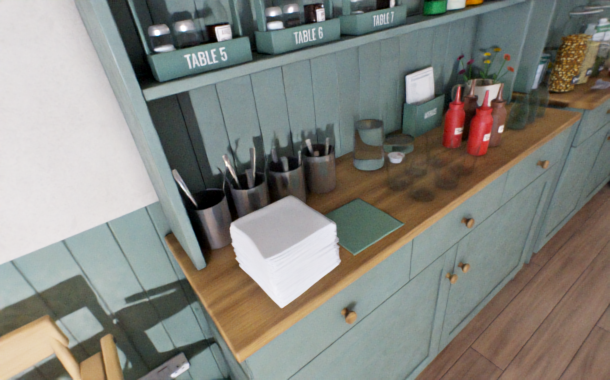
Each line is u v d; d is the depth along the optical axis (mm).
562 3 1712
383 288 802
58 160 661
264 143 924
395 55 1112
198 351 1096
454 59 1328
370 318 821
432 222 805
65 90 626
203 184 857
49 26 581
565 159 1433
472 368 1344
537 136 1091
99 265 789
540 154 1145
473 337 1455
